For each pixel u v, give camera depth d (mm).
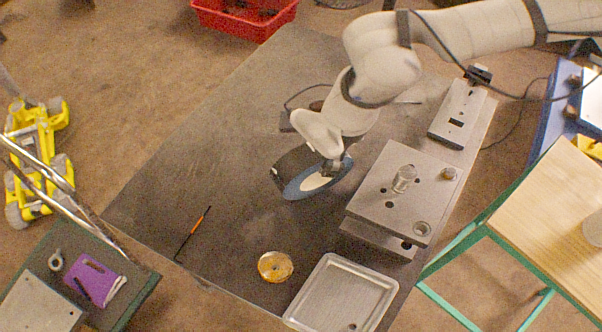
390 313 731
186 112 1875
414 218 694
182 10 2276
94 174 1696
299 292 728
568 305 1438
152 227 805
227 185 858
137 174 865
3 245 1499
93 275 1300
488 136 1858
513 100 1986
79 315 1139
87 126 1827
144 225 806
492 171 1760
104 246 1364
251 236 803
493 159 1793
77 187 1661
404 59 416
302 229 814
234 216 824
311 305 733
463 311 1440
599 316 710
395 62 415
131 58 2061
